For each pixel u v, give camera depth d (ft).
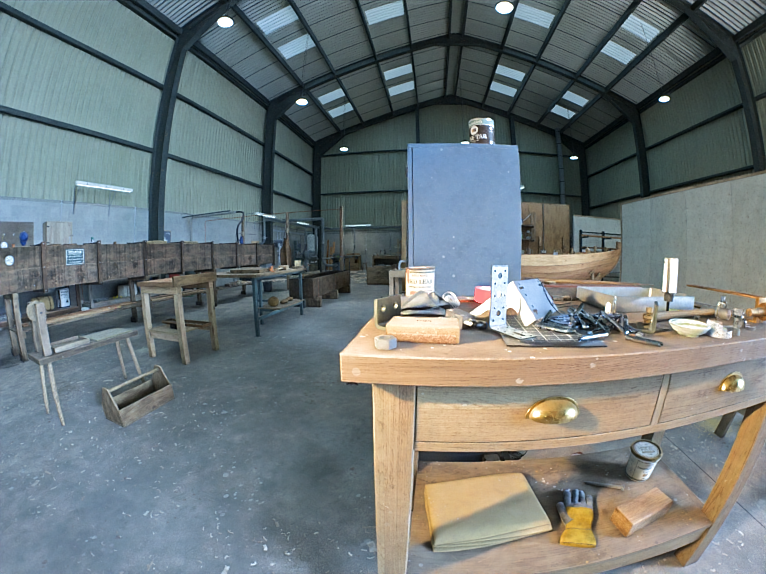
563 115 43.542
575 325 1.644
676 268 1.766
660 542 1.390
